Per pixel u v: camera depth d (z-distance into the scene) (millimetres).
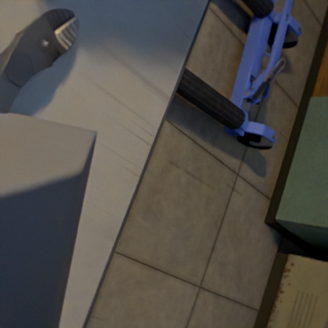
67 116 255
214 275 1565
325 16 1986
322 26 1973
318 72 1884
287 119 1823
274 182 1786
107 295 1248
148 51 293
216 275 1573
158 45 298
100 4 265
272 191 1780
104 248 279
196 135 1455
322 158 1626
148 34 292
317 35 1955
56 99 249
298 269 1686
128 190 289
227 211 1591
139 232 1315
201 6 325
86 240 269
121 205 286
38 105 242
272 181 1776
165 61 304
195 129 1450
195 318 1511
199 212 1489
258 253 1742
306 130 1720
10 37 228
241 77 1491
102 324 1242
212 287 1562
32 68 224
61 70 250
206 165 1498
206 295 1543
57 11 239
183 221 1439
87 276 271
